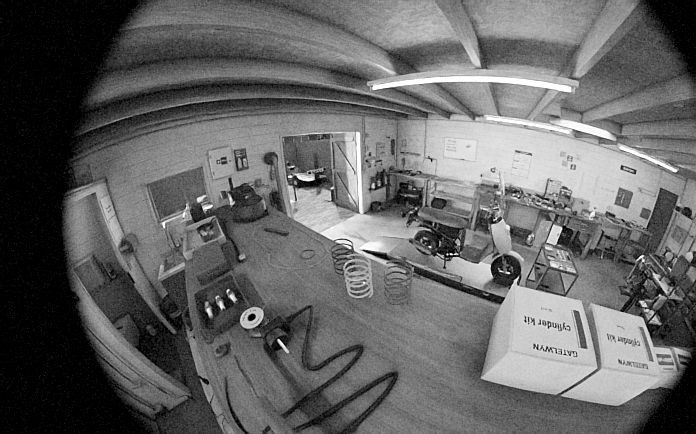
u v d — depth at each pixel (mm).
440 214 2403
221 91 983
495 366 172
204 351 173
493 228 1943
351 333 281
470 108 3029
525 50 671
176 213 1389
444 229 2374
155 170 1014
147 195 972
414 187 4975
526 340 163
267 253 474
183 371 742
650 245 1856
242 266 408
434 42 827
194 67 477
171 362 735
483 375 191
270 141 2295
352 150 4115
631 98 476
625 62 284
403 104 3241
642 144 1022
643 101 367
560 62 636
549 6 274
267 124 2167
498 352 184
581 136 2310
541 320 184
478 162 4110
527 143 3307
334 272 429
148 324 865
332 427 133
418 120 4553
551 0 240
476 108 2934
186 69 442
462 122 3969
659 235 1645
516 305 217
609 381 77
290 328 268
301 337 260
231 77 707
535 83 751
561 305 198
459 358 234
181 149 1251
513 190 3602
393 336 280
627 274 1905
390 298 328
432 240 2617
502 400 156
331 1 432
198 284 309
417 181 5228
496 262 2157
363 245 3370
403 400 177
